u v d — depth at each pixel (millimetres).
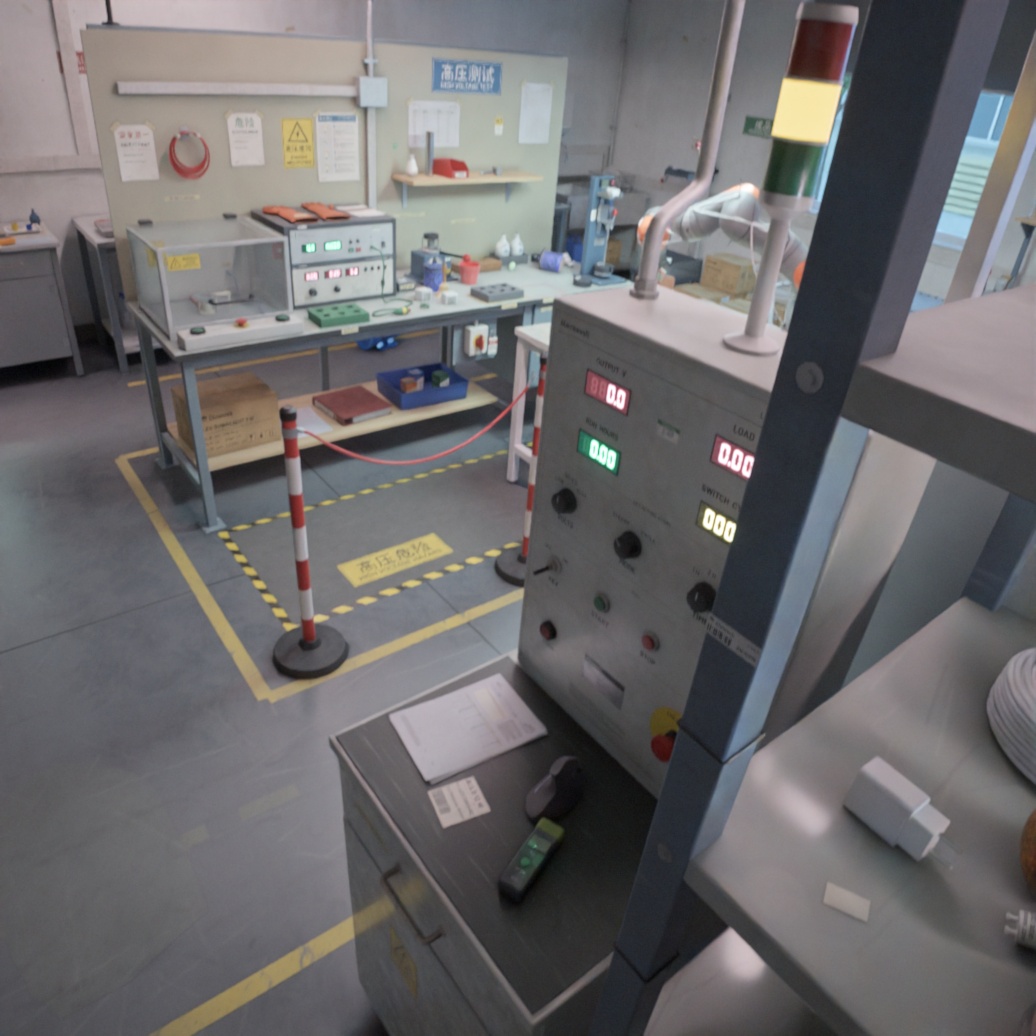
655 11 6041
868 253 317
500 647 2706
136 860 1900
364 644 2664
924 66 278
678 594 977
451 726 1216
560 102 4054
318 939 1772
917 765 627
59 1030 1544
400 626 2760
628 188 6667
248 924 1789
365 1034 1603
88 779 2092
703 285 5938
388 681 2521
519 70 3813
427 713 1236
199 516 3262
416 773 1136
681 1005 820
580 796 1123
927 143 288
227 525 3220
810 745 639
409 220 3841
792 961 481
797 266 2775
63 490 3353
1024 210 4390
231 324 2897
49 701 2319
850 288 328
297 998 1655
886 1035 441
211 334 2791
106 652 2523
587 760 1182
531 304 3656
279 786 2134
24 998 1590
